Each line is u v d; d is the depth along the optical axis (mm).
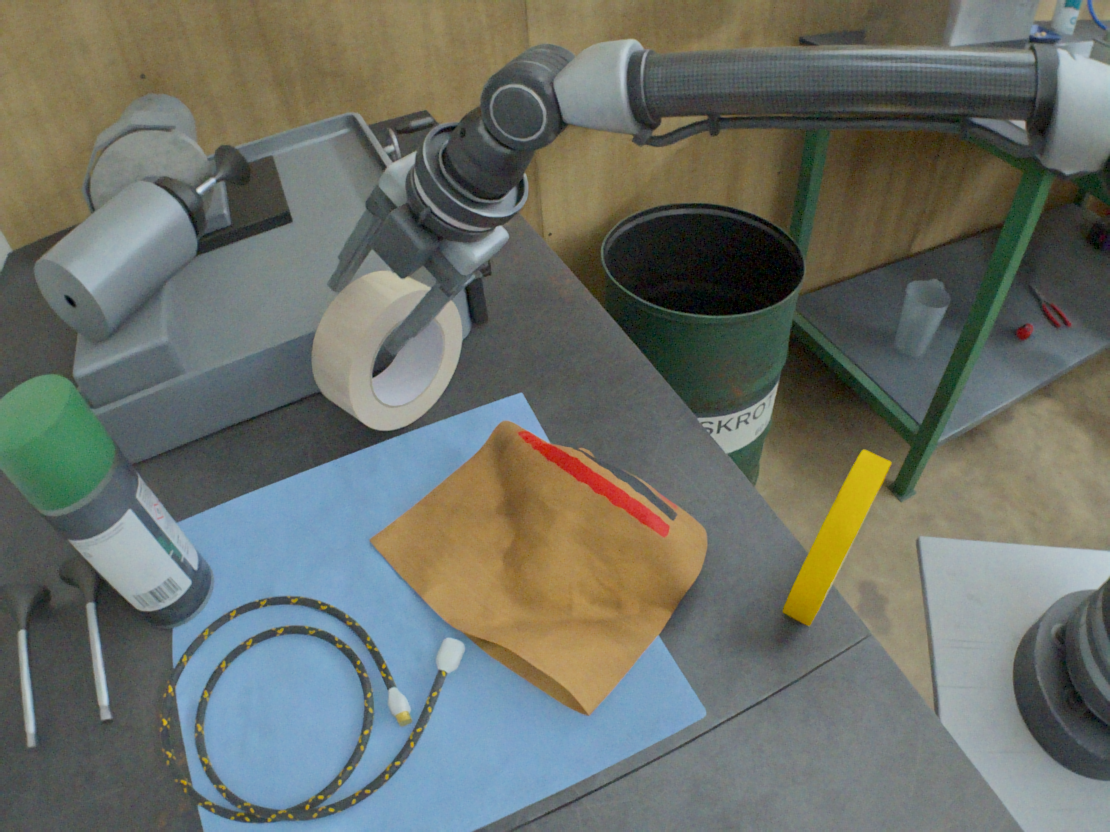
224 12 829
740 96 291
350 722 412
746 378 1266
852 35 1306
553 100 318
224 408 572
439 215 383
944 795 364
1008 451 1683
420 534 500
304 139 883
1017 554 647
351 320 501
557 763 394
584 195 1345
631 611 457
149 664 436
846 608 456
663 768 390
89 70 785
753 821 365
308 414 597
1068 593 612
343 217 739
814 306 1798
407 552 493
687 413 583
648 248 1437
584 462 455
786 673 427
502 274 725
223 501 534
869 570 1475
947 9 1021
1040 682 511
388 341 512
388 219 389
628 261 1422
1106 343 1685
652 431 571
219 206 701
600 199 1369
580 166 1294
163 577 422
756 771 386
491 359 636
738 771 386
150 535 404
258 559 496
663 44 1184
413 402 575
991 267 1128
